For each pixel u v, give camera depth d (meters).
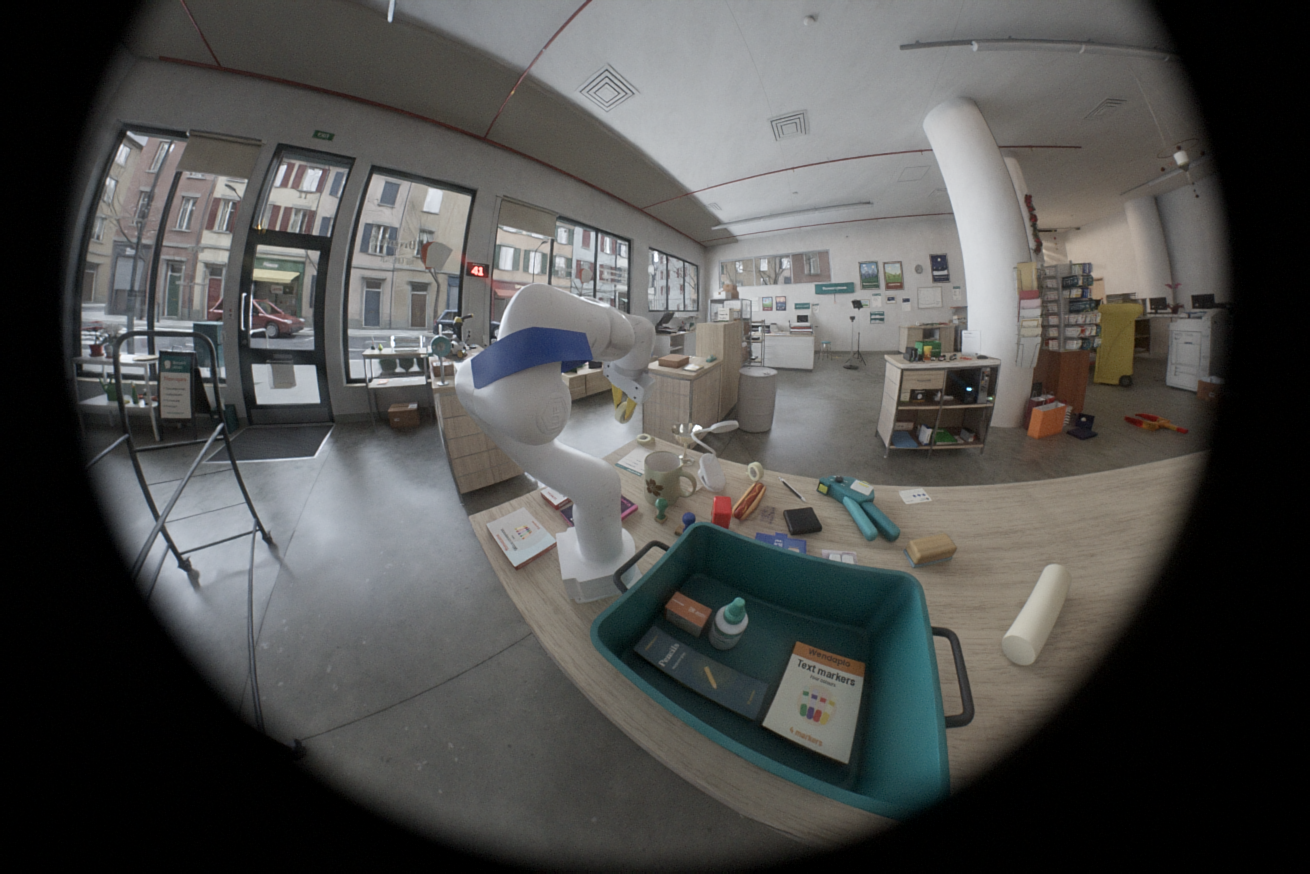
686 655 0.094
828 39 1.118
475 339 2.756
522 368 0.170
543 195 3.696
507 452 0.262
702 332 2.744
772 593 0.165
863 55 1.108
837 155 2.886
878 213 4.508
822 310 6.314
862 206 4.095
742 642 0.104
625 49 1.653
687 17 1.264
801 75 1.668
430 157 2.131
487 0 0.836
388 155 1.656
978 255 1.112
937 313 3.833
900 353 4.549
